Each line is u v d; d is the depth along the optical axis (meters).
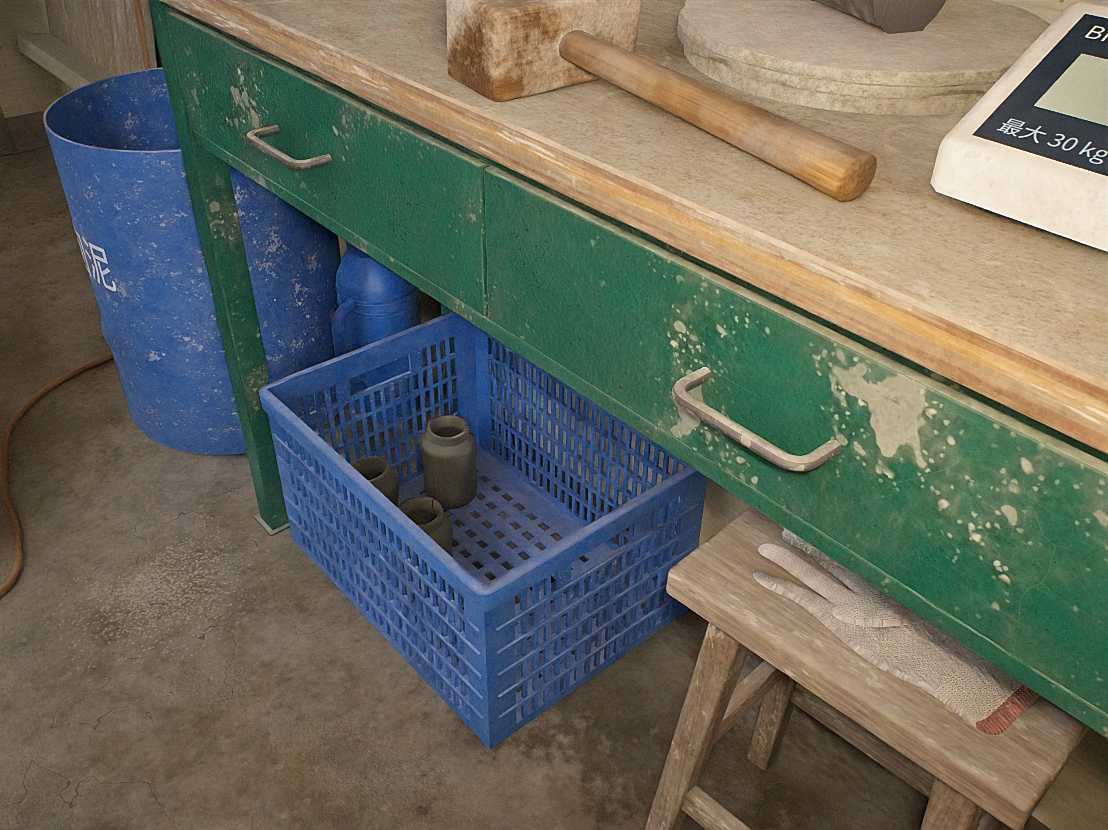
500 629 1.068
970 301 0.442
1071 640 0.482
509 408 1.525
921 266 0.469
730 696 0.872
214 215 1.182
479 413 1.604
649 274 0.614
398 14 0.824
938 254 0.479
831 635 0.741
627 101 0.655
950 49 0.660
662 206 0.540
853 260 0.472
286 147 0.939
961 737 0.669
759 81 0.663
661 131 0.610
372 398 1.440
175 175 1.331
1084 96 0.483
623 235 0.621
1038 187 0.470
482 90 0.650
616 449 1.348
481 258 0.754
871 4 0.673
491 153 0.642
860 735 1.002
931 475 0.508
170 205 1.354
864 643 0.725
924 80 0.622
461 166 0.727
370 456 1.400
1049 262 0.474
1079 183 0.457
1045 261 0.475
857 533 0.563
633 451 1.322
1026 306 0.439
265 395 1.295
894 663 0.710
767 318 0.553
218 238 1.200
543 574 1.067
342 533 1.285
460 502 1.501
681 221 0.533
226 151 1.056
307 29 0.782
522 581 1.045
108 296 1.482
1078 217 0.461
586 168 0.576
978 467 0.484
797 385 0.555
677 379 0.632
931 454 0.503
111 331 1.539
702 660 0.842
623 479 1.362
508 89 0.643
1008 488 0.476
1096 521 0.447
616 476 1.373
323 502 1.286
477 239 0.748
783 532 0.816
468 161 0.718
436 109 0.670
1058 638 0.487
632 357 0.659
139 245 1.392
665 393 0.647
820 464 0.539
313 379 1.352
